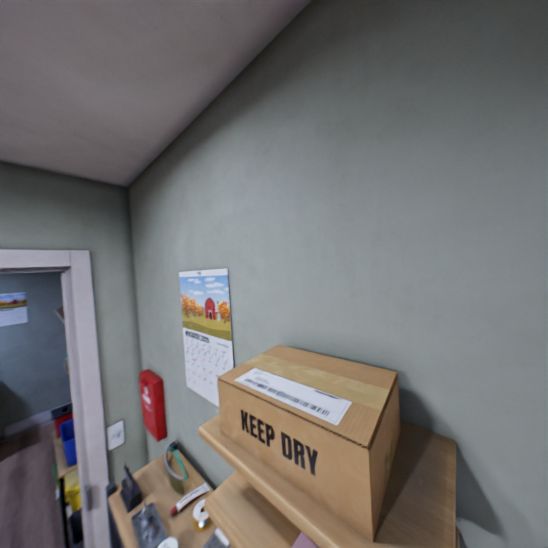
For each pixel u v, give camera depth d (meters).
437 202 0.283
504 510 0.259
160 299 0.923
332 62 0.364
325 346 0.406
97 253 1.030
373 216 0.336
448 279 0.280
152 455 1.121
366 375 0.300
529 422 0.241
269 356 0.385
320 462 0.216
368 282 0.347
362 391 0.263
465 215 0.266
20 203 0.852
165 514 0.626
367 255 0.346
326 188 0.386
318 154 0.392
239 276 0.562
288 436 0.241
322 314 0.407
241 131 0.524
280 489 0.237
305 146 0.409
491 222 0.251
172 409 0.909
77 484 1.640
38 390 3.035
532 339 0.236
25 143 0.722
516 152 0.235
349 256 0.365
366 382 0.283
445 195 0.277
